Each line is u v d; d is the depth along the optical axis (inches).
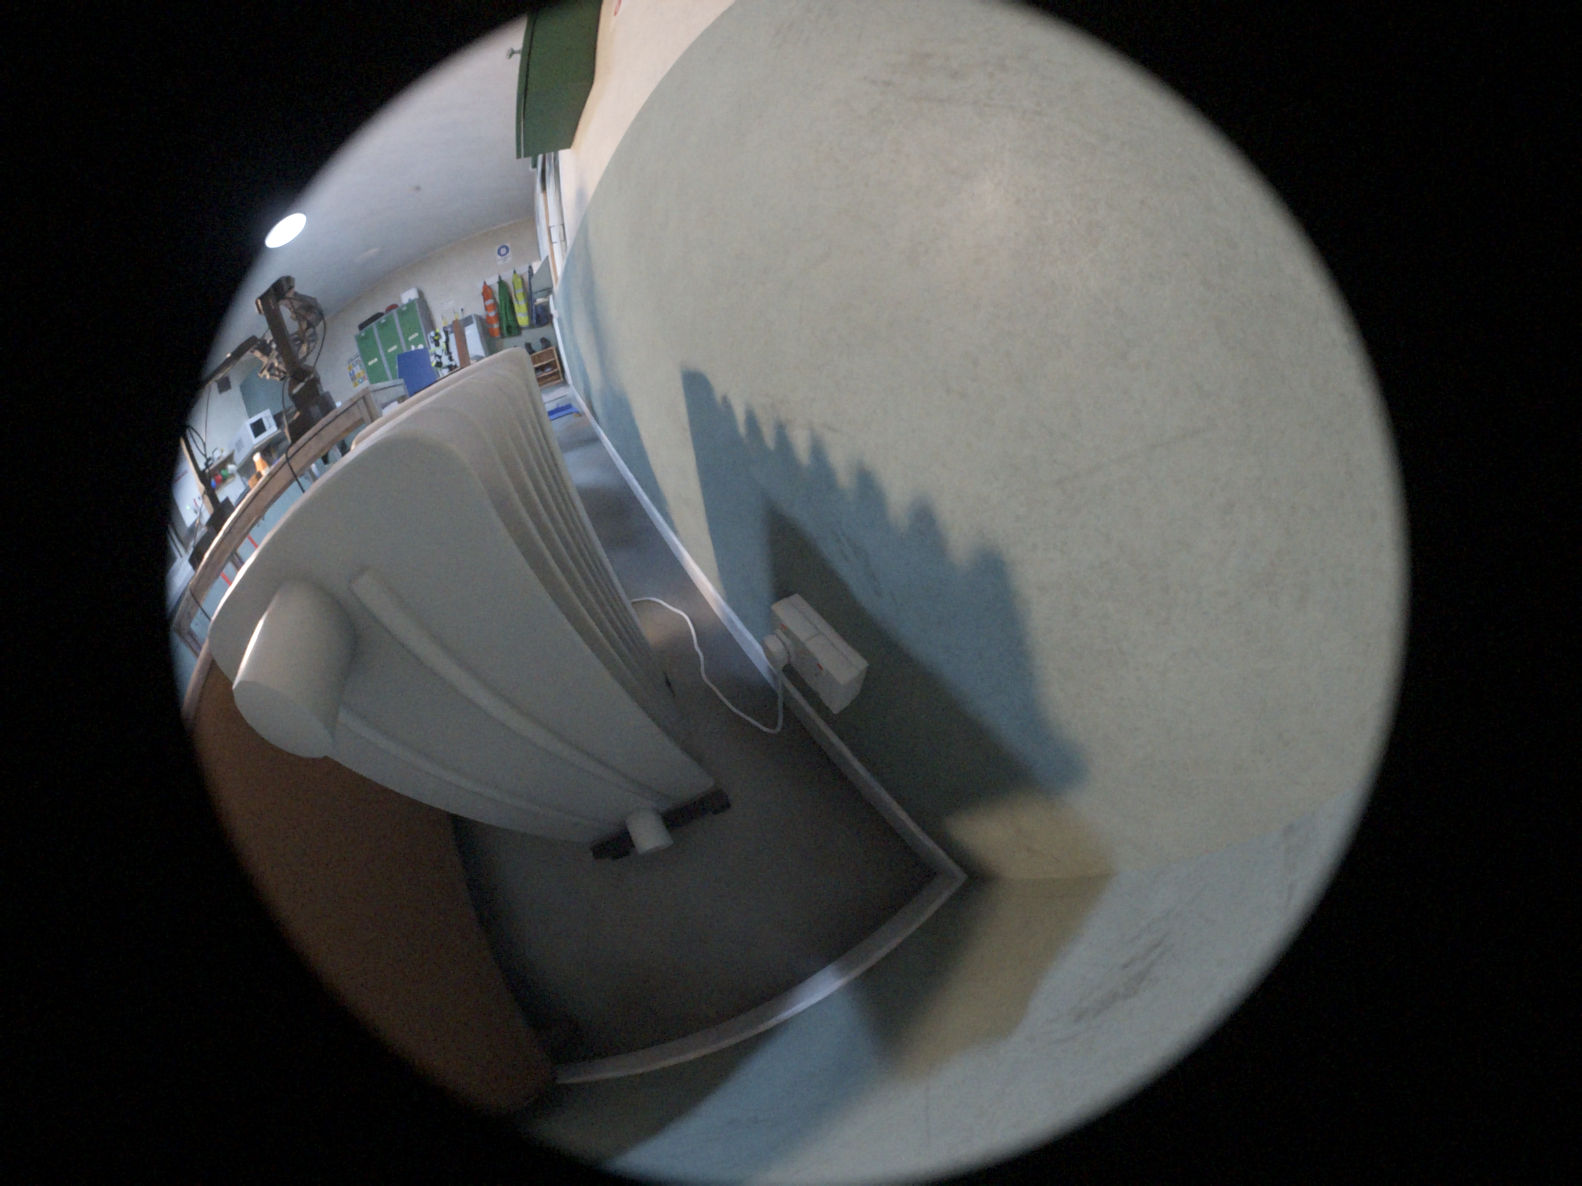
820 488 9.83
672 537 32.82
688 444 17.82
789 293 6.74
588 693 7.26
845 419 7.65
